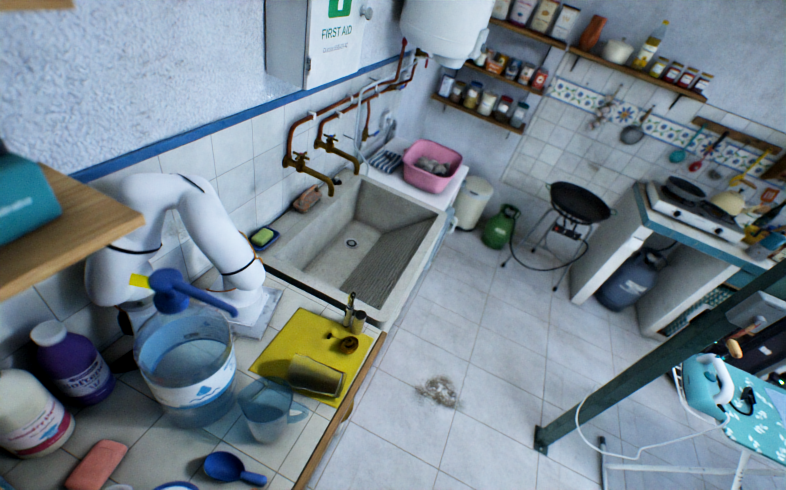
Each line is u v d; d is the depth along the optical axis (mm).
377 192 1782
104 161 688
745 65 2133
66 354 678
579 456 1941
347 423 1755
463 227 3179
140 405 821
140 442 771
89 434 758
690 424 2293
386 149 2132
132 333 802
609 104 2473
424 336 2257
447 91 2684
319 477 1562
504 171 3063
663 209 2327
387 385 1953
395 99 2073
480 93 2780
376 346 1093
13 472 686
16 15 493
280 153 1222
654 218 2285
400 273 1389
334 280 1593
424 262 1700
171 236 926
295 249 1407
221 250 700
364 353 1065
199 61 789
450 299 2553
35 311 686
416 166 1929
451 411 1940
